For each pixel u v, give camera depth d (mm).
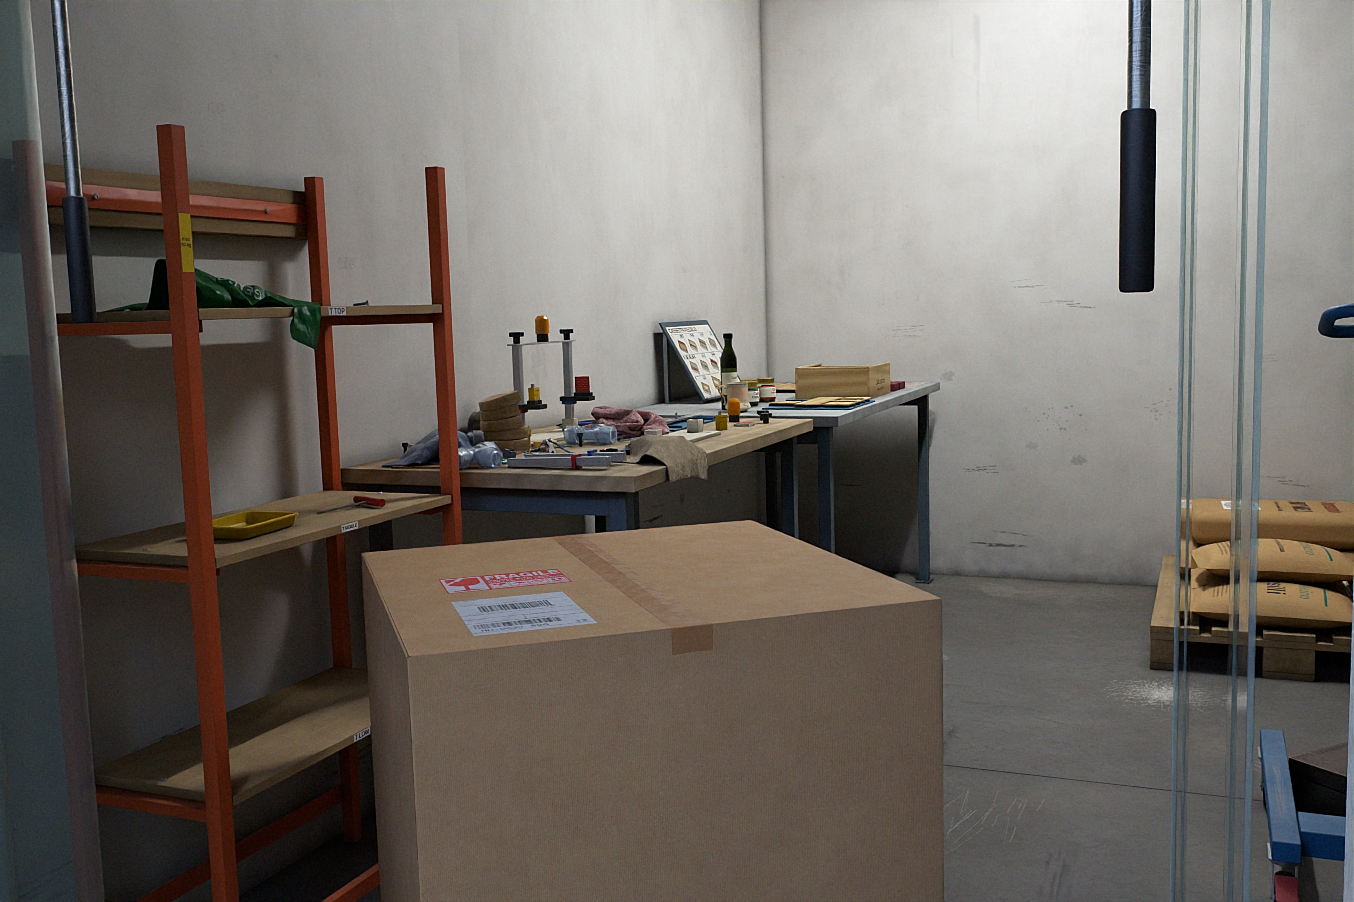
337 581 2831
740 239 5408
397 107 3124
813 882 1827
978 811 2984
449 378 2666
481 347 3503
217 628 2053
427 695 1628
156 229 2366
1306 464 4955
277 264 2733
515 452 3030
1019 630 4589
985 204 5313
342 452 2949
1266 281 4935
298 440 2806
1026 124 5213
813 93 5542
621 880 1735
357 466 2964
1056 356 5273
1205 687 3867
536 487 2743
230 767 2230
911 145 5404
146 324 2014
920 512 5388
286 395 2767
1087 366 5229
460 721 1645
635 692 1715
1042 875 2645
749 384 4321
